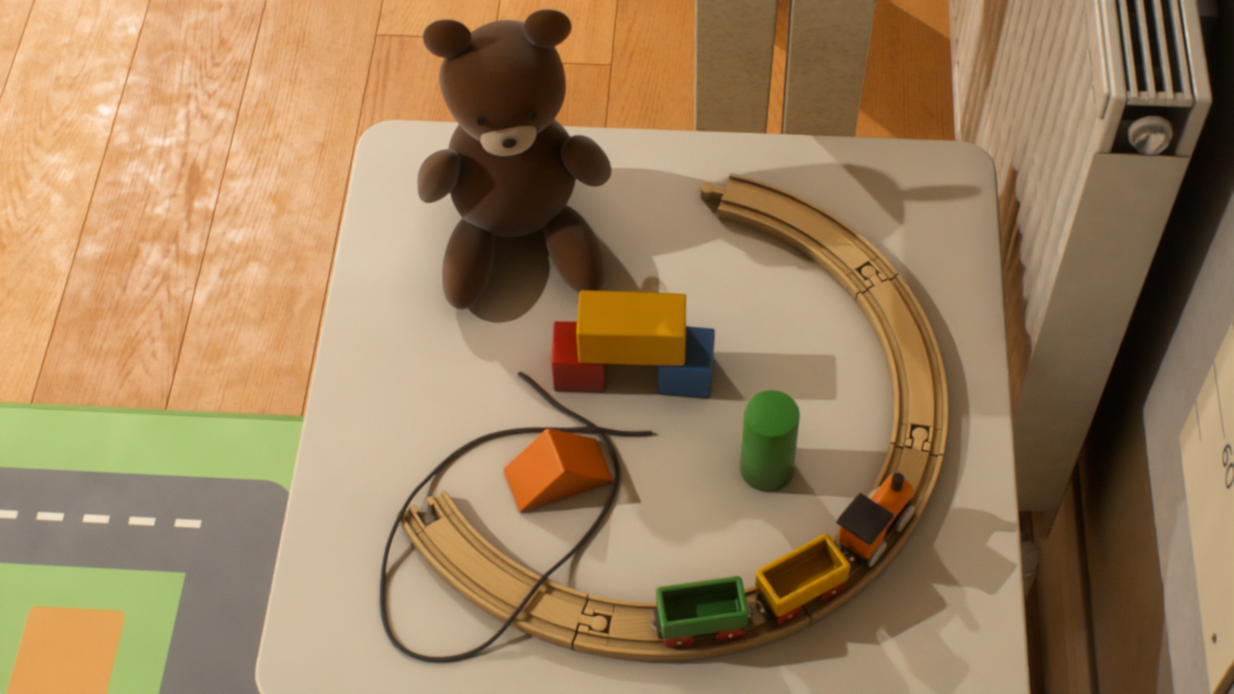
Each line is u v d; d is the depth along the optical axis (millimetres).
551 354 1405
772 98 2159
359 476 1347
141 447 1896
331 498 1337
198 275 2032
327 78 2195
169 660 1759
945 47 2198
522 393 1385
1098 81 1185
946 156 1507
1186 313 1333
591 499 1332
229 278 2028
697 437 1359
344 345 1414
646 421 1368
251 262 2040
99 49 2231
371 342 1415
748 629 1260
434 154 1382
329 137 2141
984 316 1415
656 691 1245
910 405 1357
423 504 1333
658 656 1251
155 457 1889
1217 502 1196
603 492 1335
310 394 1390
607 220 1478
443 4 2260
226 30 2244
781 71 2183
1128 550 1483
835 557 1252
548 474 1310
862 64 1639
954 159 1505
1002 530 1309
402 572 1302
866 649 1259
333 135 2143
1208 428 1226
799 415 1275
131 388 1948
